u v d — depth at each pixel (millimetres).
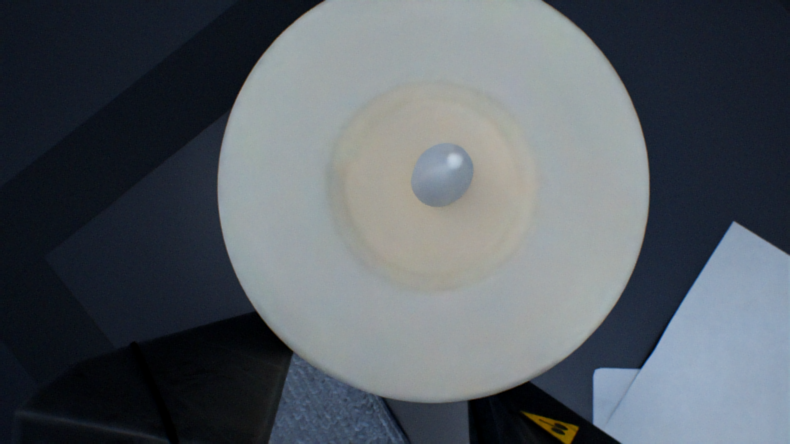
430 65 95
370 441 225
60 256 242
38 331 241
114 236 242
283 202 93
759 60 245
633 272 243
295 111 94
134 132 243
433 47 94
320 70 94
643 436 240
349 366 92
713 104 245
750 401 238
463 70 94
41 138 244
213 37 244
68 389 63
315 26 94
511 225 97
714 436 240
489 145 97
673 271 243
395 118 97
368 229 97
